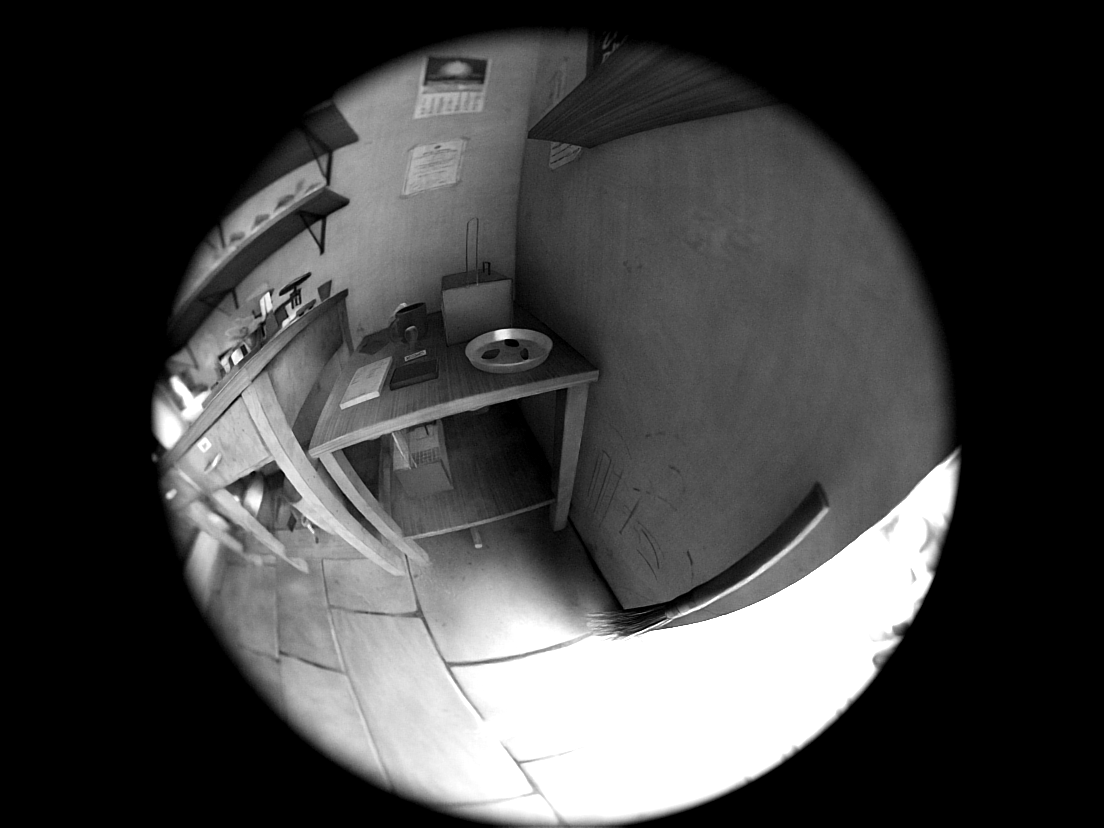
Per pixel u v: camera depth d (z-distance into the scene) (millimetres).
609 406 480
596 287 401
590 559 772
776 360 152
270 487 448
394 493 651
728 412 235
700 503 302
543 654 483
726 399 234
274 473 527
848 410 66
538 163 348
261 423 126
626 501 499
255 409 105
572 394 463
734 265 152
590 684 374
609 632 432
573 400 474
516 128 234
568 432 526
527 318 631
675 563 367
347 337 563
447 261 637
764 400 181
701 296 218
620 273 331
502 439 860
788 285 98
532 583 692
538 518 883
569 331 545
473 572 698
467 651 451
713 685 217
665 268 248
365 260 448
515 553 772
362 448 812
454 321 461
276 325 199
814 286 65
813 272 57
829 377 86
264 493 330
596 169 225
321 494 309
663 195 169
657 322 303
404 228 451
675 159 98
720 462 259
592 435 575
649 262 267
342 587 456
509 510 663
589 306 443
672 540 372
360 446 818
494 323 505
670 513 370
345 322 527
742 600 195
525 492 711
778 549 127
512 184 490
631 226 258
